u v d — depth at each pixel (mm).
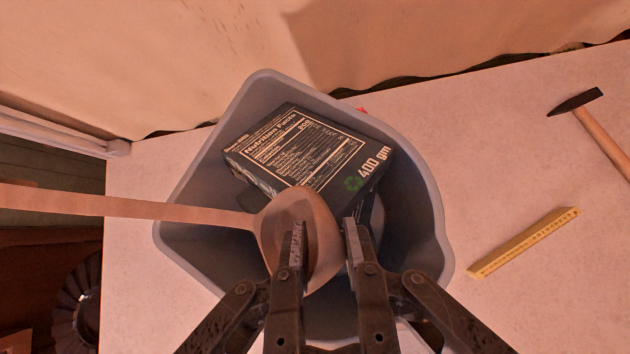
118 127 595
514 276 467
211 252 366
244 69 456
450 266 256
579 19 450
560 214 451
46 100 460
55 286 1168
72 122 573
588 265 452
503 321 457
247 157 305
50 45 347
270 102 396
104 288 604
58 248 1198
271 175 282
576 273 452
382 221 522
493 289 469
